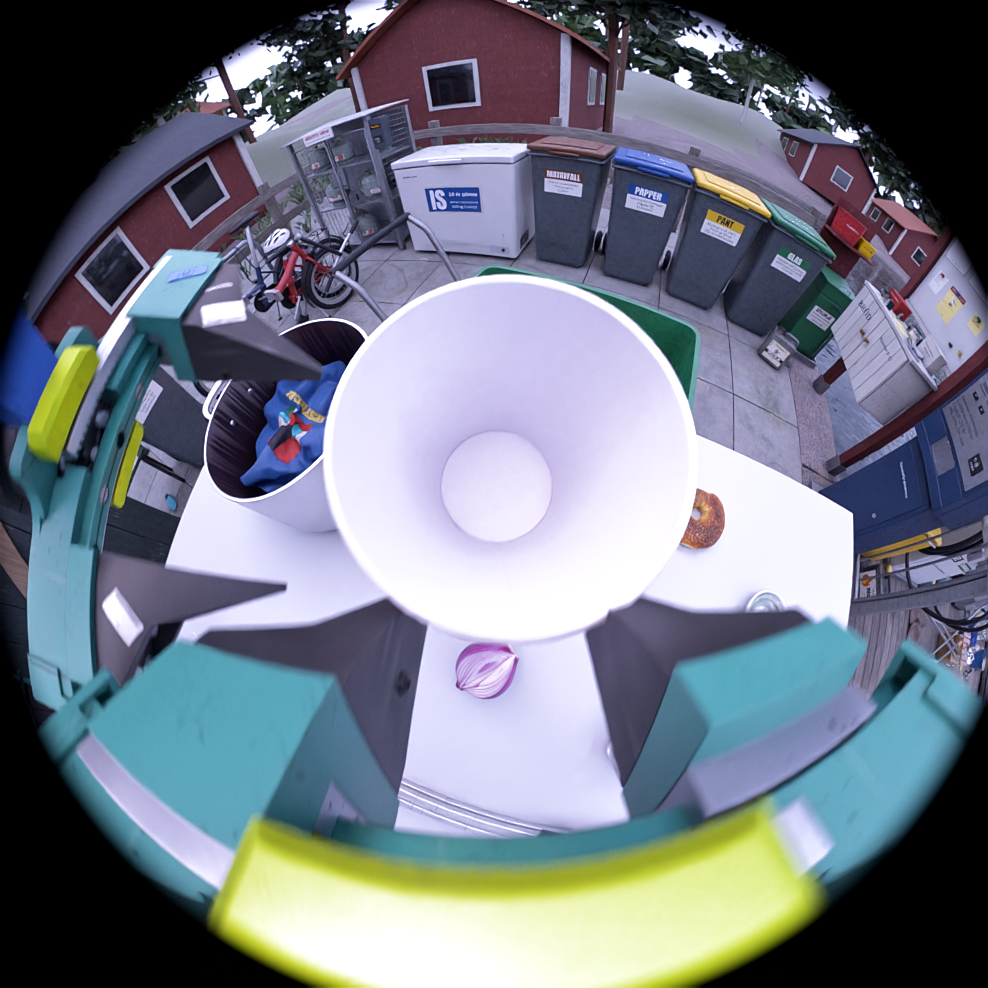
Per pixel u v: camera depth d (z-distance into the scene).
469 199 1.521
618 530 0.092
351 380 0.065
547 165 1.201
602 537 0.098
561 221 1.577
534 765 0.328
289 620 0.399
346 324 0.367
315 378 0.107
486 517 0.166
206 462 0.309
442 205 1.601
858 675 0.929
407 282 1.949
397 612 0.067
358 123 1.196
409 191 1.513
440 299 0.069
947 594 0.366
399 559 0.076
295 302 1.635
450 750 0.339
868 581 1.019
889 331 0.608
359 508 0.071
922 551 0.755
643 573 0.068
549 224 1.630
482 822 0.276
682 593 0.391
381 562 0.067
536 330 0.088
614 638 0.060
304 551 0.433
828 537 0.395
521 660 0.377
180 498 1.490
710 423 1.471
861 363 0.856
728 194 0.917
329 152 1.198
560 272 1.907
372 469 0.084
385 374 0.077
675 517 0.070
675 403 0.071
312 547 0.435
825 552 0.387
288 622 0.398
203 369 0.084
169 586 0.052
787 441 1.425
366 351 0.065
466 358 0.099
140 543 0.710
